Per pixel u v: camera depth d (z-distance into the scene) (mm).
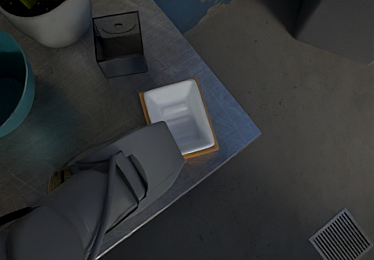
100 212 344
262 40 1601
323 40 1509
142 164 423
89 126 632
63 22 565
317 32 1470
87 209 331
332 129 1523
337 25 1370
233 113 641
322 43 1534
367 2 1177
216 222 1437
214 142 593
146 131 435
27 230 266
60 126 631
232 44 1594
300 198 1461
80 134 629
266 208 1451
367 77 1575
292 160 1493
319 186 1472
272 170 1483
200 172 619
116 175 388
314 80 1567
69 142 626
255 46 1594
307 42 1573
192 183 615
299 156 1497
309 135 1516
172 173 449
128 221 600
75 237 301
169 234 1425
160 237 1422
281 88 1556
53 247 275
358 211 1453
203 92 648
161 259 1404
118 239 594
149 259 1403
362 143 1512
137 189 411
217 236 1426
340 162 1494
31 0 534
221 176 1475
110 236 594
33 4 544
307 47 1598
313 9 1340
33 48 661
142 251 1409
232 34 1604
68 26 583
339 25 1365
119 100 643
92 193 349
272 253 1415
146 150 429
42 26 551
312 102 1546
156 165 434
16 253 252
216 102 645
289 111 1536
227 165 1485
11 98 635
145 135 432
